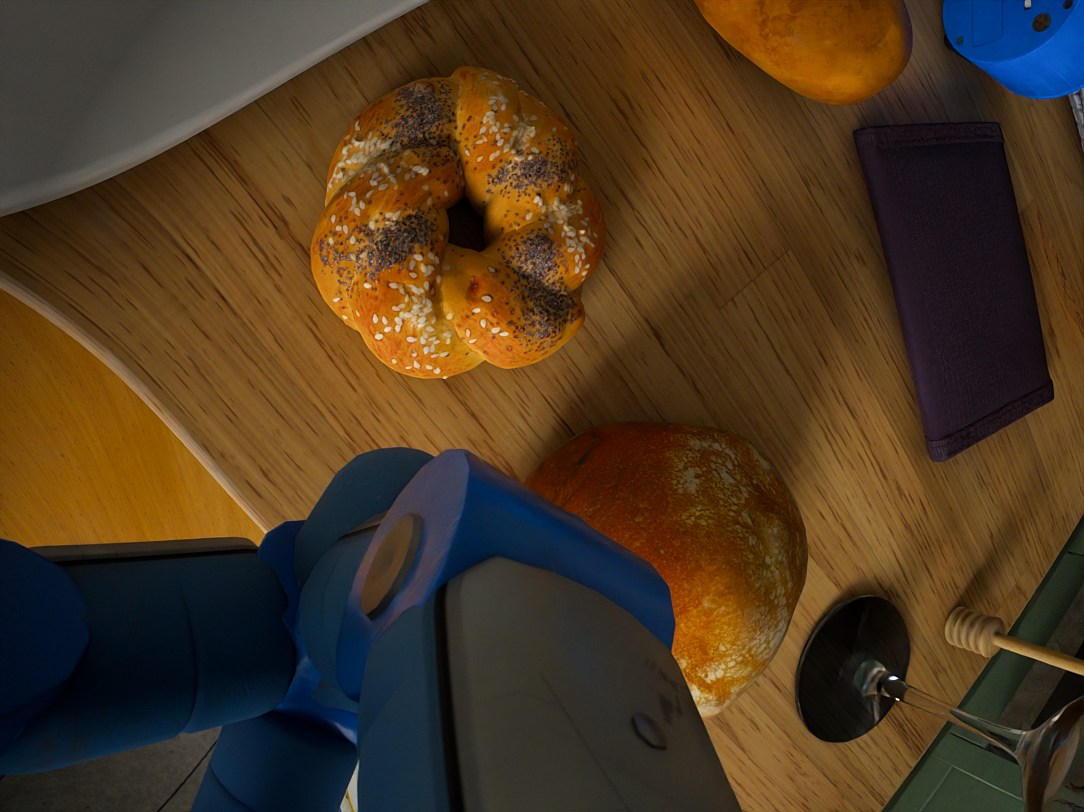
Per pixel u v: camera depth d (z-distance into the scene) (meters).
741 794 0.297
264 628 0.056
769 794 0.307
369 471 0.063
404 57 0.167
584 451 0.201
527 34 0.187
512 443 0.216
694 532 0.193
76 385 0.303
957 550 0.353
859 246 0.283
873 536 0.316
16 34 0.116
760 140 0.246
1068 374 0.390
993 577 0.376
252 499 0.170
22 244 0.129
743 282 0.254
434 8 0.168
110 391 0.312
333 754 0.069
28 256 0.130
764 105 0.244
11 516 0.297
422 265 0.164
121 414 0.318
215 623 0.051
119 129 0.123
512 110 0.168
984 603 0.375
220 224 0.149
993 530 0.368
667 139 0.225
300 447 0.177
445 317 0.174
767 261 0.258
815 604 0.302
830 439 0.291
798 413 0.279
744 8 0.186
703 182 0.237
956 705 0.377
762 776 0.302
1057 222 0.364
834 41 0.189
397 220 0.158
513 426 0.215
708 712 0.216
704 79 0.227
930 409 0.306
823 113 0.260
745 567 0.200
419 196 0.160
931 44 0.288
